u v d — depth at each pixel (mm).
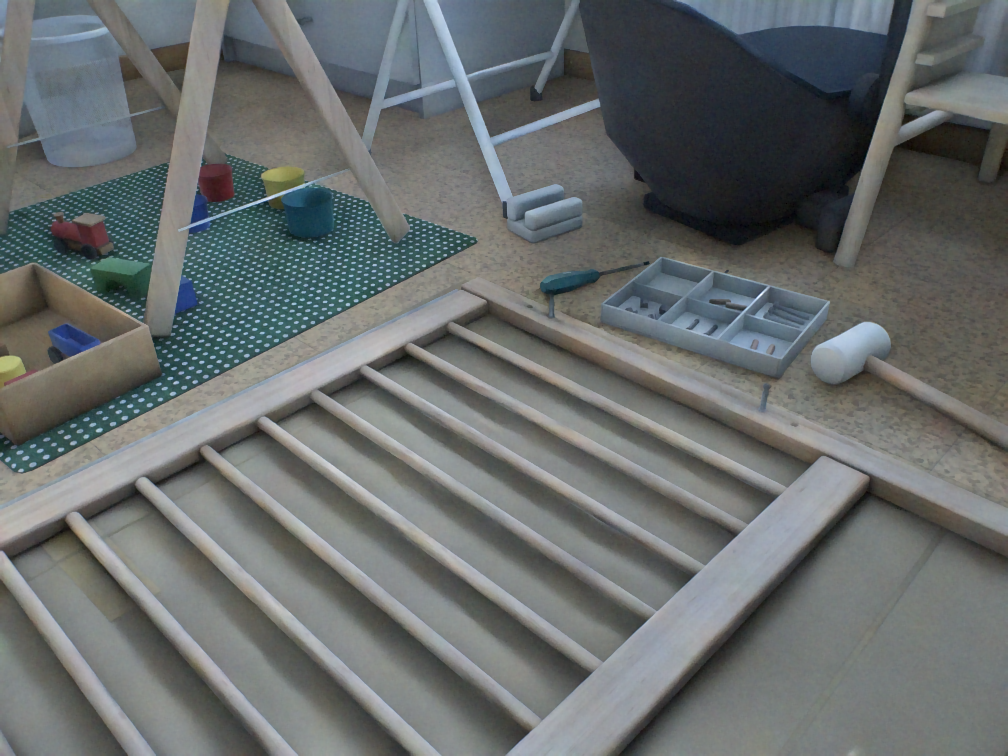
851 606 775
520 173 1719
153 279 1148
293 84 2311
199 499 916
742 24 1833
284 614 756
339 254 1412
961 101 1117
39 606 772
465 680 705
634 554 835
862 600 781
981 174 1585
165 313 1175
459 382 1077
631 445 976
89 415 1050
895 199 1566
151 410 1066
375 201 1365
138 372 1091
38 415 1008
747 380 1092
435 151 1839
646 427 977
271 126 2010
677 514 880
